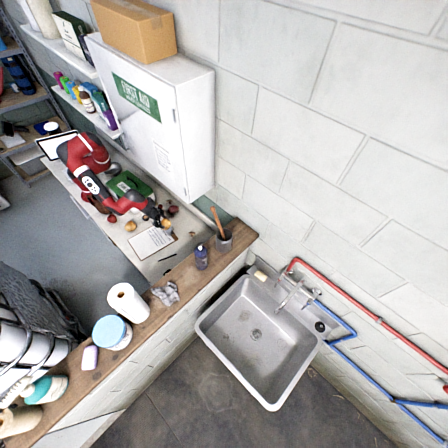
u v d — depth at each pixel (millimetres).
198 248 1090
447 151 550
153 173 1405
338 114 666
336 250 1000
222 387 1973
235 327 1710
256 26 684
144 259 1623
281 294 1530
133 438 1777
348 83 605
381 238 809
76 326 2121
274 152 919
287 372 1433
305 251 1160
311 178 868
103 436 1780
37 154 3062
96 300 2355
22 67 2723
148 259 1625
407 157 610
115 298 870
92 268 2547
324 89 653
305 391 1975
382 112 591
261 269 1609
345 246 950
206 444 1770
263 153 964
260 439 1795
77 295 2376
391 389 1368
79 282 2454
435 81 497
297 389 1982
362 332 1227
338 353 1512
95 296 2377
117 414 1857
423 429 1396
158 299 1135
